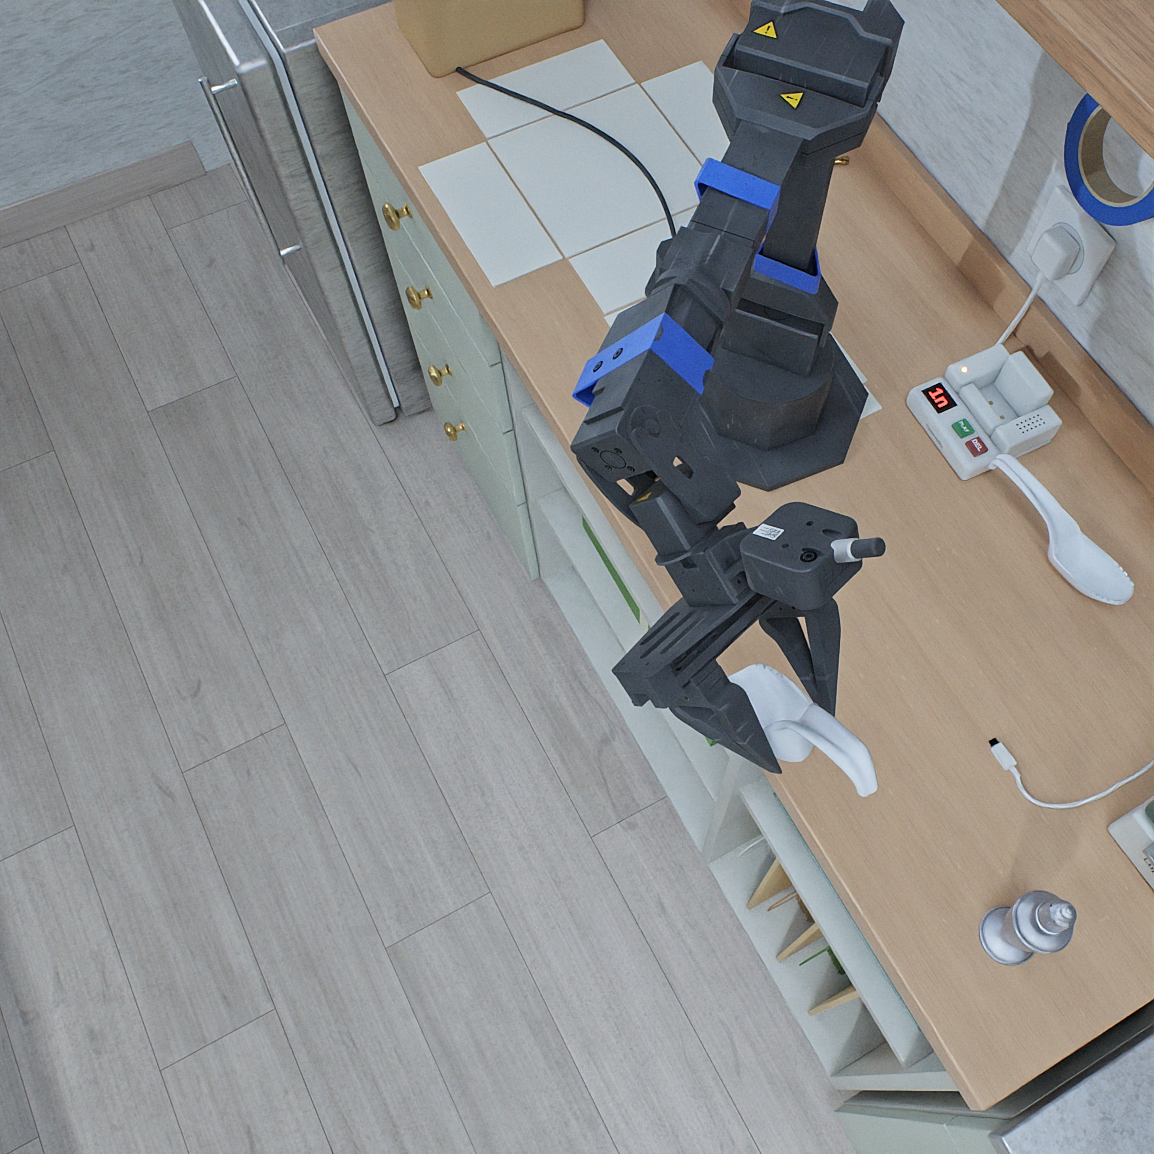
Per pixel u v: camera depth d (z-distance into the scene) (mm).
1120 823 895
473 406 1592
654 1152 1625
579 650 1955
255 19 1408
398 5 1267
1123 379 1048
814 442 1067
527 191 1206
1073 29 662
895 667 984
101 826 1807
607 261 1167
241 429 2132
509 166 1221
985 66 1023
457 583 2005
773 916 1665
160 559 2012
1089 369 1063
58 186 2263
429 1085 1656
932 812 930
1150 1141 828
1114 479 1071
